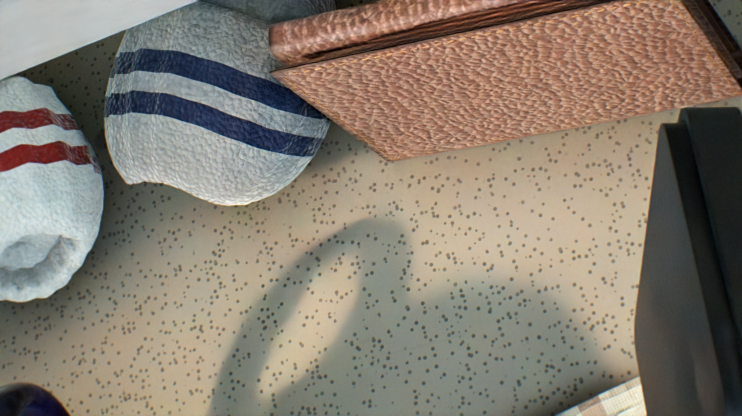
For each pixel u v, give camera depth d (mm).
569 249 613
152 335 661
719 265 163
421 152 637
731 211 166
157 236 674
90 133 699
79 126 702
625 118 621
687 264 167
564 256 613
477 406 607
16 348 681
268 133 616
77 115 704
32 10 143
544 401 599
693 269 164
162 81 619
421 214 637
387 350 626
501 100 596
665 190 177
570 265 611
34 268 669
